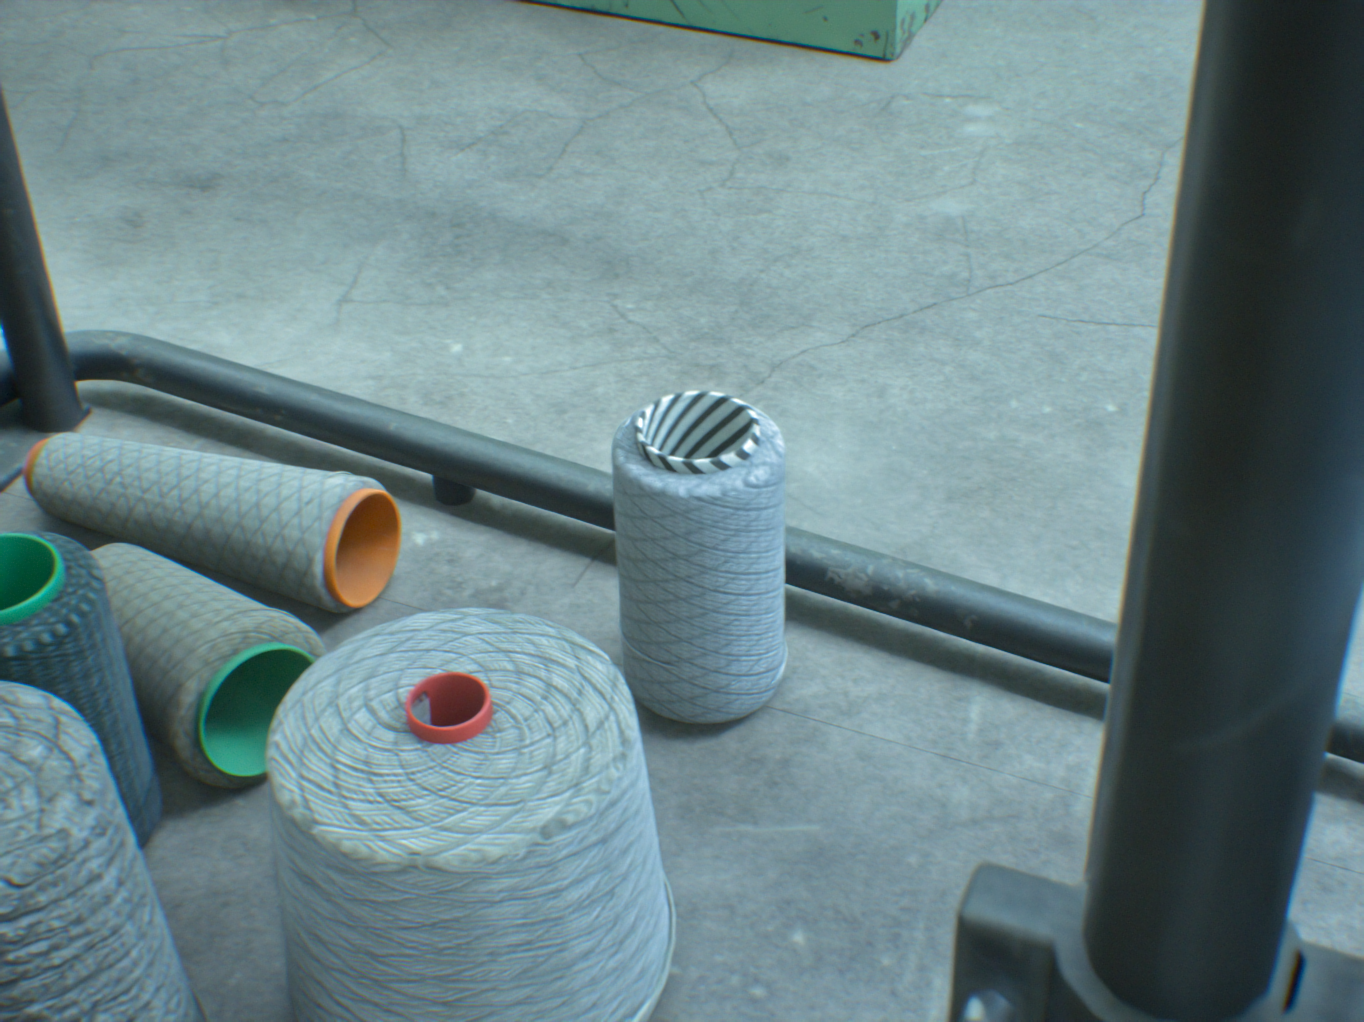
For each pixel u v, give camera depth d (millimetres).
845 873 983
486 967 819
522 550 1185
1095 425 1269
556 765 823
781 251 1444
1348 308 231
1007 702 1074
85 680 916
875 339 1352
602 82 1663
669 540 980
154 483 1151
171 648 1003
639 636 1033
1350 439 244
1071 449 1250
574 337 1363
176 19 1780
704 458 1032
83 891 735
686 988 930
